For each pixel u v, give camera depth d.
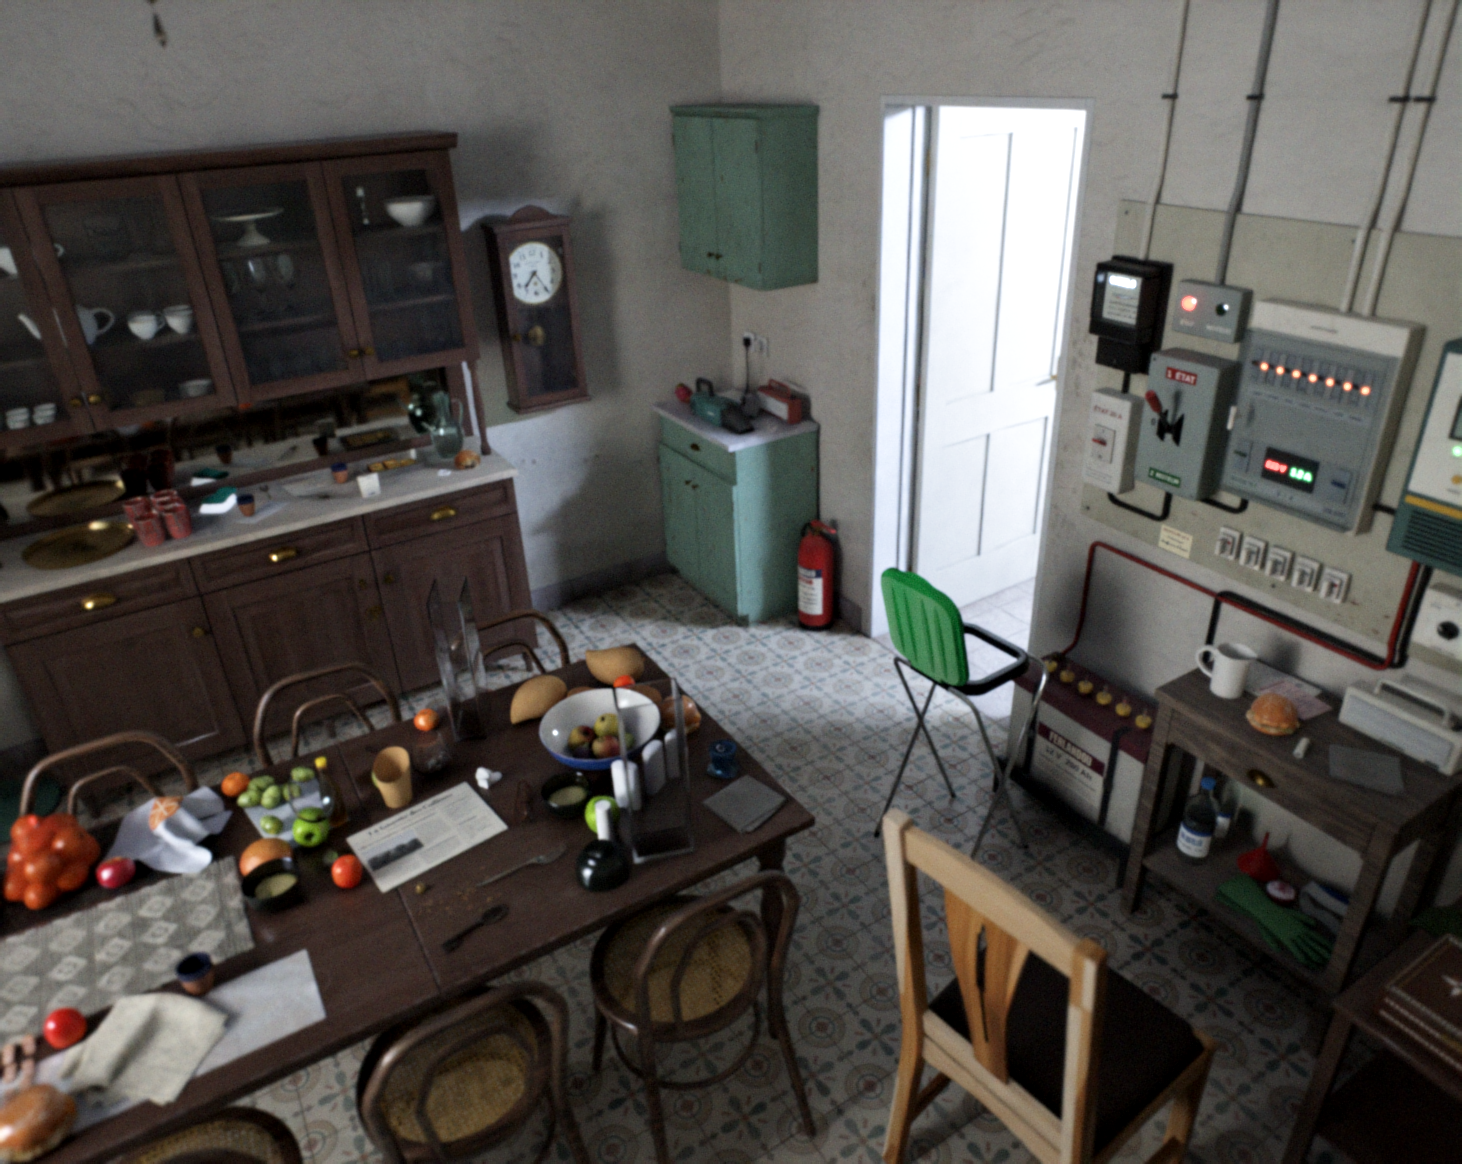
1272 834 2.784
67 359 3.003
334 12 3.294
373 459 3.786
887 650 4.196
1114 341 2.688
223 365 3.237
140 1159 1.865
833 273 3.814
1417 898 2.393
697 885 3.050
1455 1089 1.780
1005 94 2.877
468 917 1.977
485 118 3.672
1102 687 3.038
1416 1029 1.853
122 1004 1.779
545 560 4.526
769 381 4.247
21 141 2.995
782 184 3.661
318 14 3.272
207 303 3.145
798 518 4.301
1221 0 2.273
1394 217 2.066
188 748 3.473
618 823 2.206
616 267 4.171
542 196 3.895
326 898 2.036
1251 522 2.559
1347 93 2.102
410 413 3.895
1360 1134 2.112
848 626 4.383
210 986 1.829
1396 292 2.111
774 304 4.222
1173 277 2.558
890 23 3.190
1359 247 2.132
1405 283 2.091
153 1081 1.667
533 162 3.826
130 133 3.128
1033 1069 1.941
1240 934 2.545
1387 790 2.160
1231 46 2.283
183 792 3.536
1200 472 2.539
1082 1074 1.615
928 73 3.110
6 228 2.808
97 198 2.892
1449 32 1.919
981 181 3.629
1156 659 2.975
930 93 3.127
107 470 3.409
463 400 3.992
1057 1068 1.937
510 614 2.822
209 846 2.184
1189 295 2.484
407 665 3.804
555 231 3.829
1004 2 2.789
